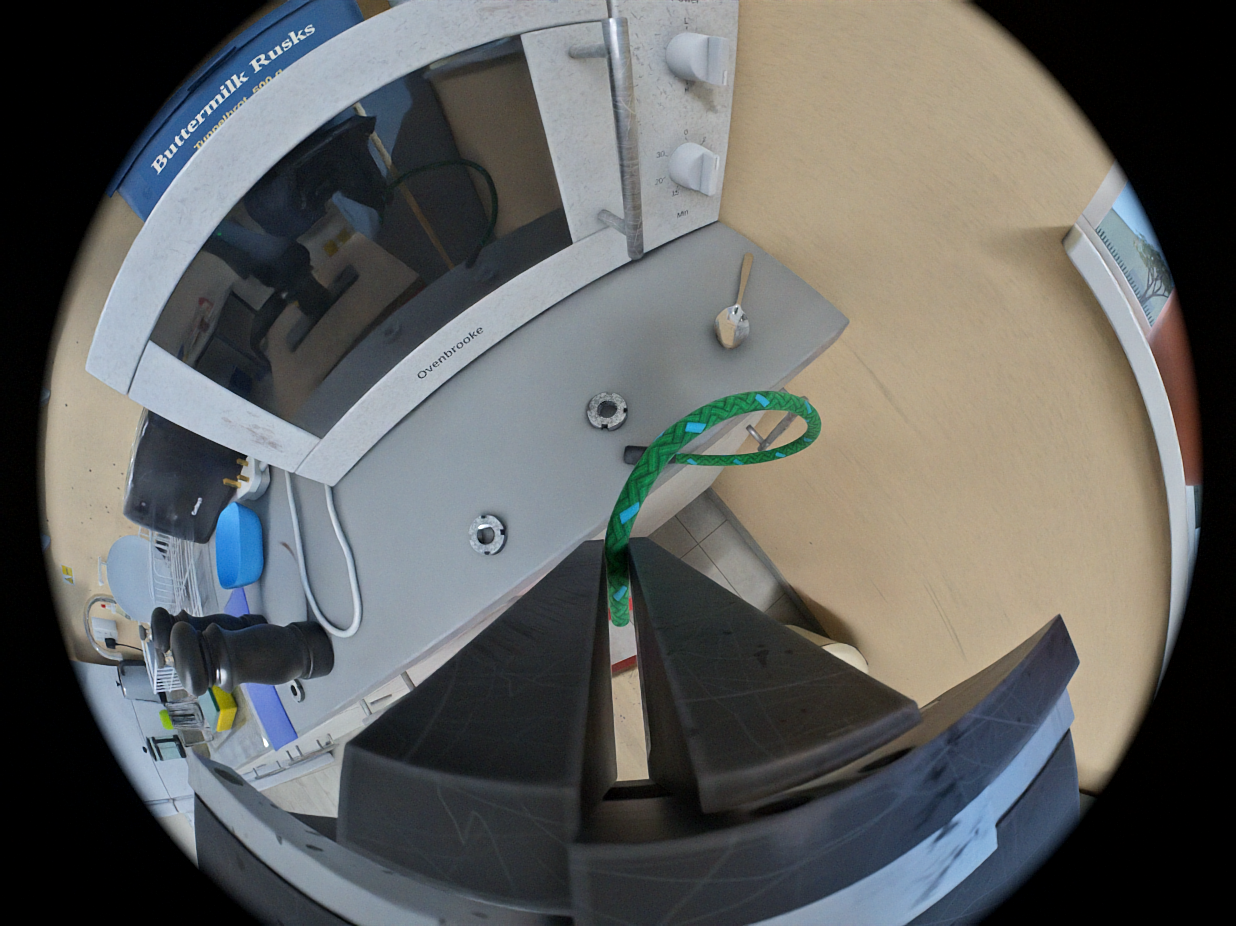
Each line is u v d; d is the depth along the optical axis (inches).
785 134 6.62
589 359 10.14
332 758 32.19
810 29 2.39
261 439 5.70
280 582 8.94
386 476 9.70
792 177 7.93
